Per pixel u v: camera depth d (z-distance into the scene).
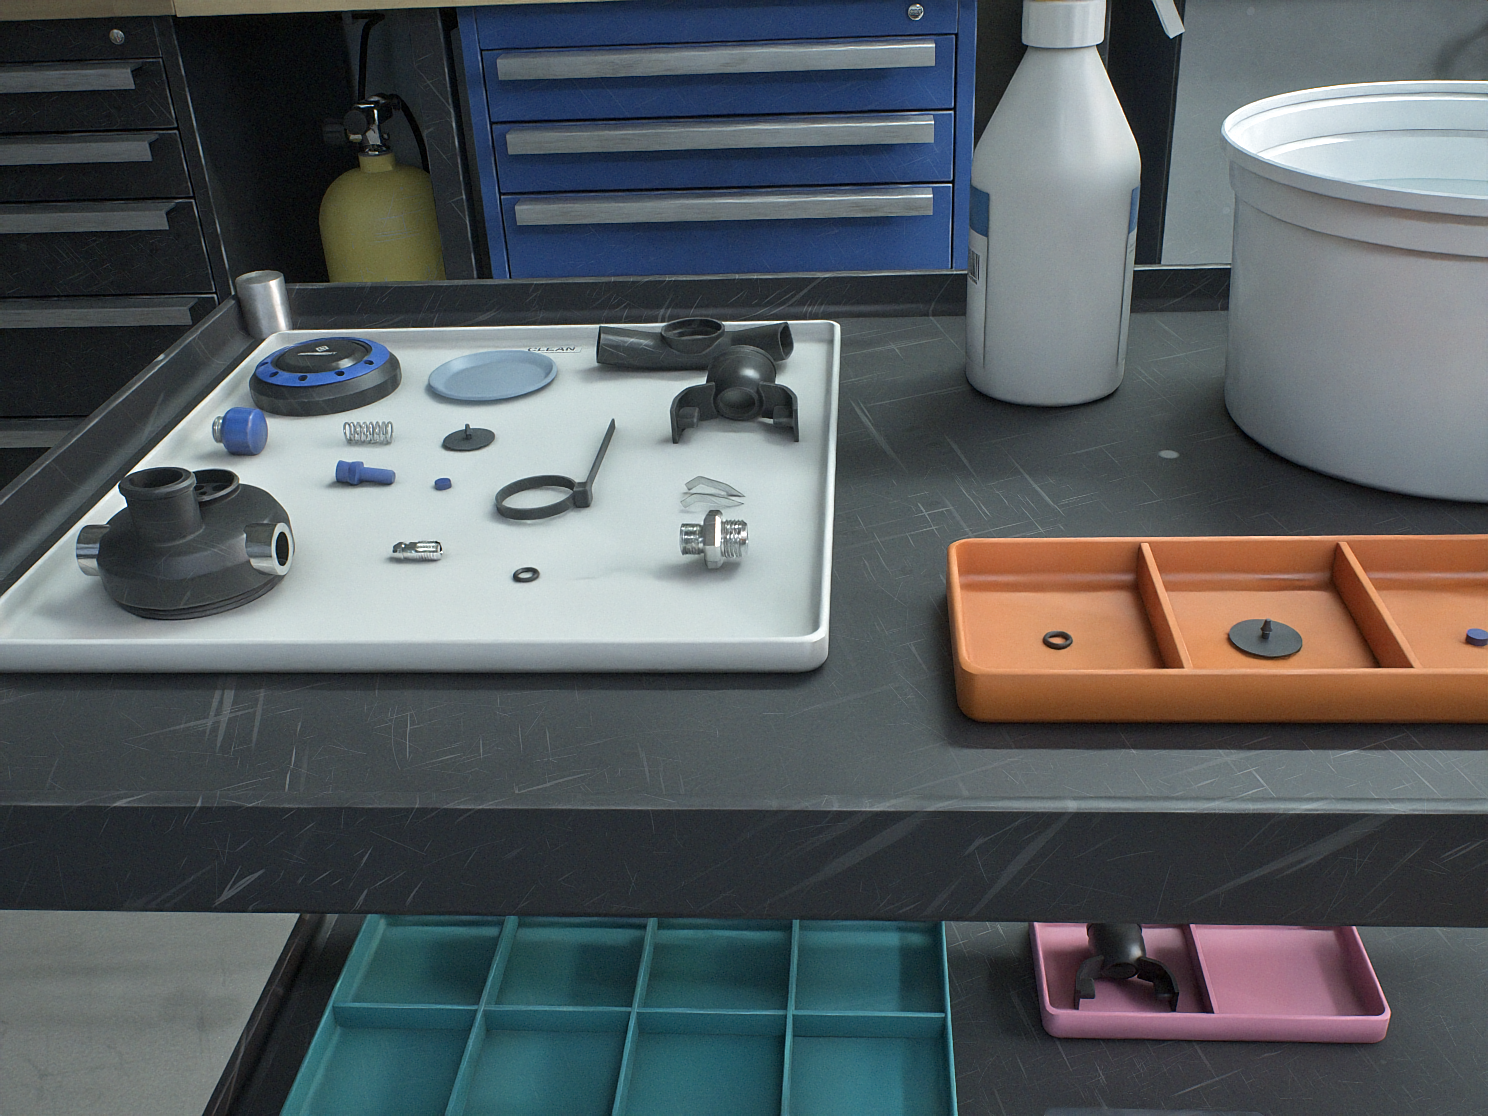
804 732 0.438
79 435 0.612
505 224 1.795
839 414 0.650
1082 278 0.615
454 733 0.446
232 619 0.505
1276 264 0.557
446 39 1.707
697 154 1.738
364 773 0.430
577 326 0.727
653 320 0.770
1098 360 0.637
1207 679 0.423
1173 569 0.499
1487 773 0.407
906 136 1.679
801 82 1.690
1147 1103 0.739
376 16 2.243
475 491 0.587
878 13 1.648
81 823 0.391
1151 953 0.825
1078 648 0.465
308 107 2.116
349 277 1.963
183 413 0.685
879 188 1.744
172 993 1.524
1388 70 1.647
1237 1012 0.784
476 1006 0.789
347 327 0.782
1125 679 0.425
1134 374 0.677
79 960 1.573
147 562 0.494
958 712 0.444
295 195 2.065
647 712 0.451
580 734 0.442
